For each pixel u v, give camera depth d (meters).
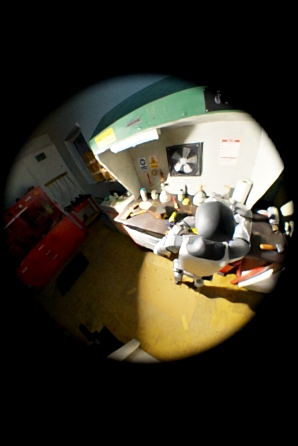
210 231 0.204
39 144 1.340
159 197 1.113
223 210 0.201
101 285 1.337
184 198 0.943
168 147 0.736
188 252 0.340
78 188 2.436
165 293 1.061
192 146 0.650
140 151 0.899
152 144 0.791
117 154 0.836
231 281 0.877
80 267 1.687
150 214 0.927
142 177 1.143
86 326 0.883
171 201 0.988
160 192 1.179
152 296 1.073
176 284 1.085
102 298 1.178
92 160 1.011
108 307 1.068
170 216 0.828
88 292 1.280
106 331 0.812
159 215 0.803
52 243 1.612
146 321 0.868
